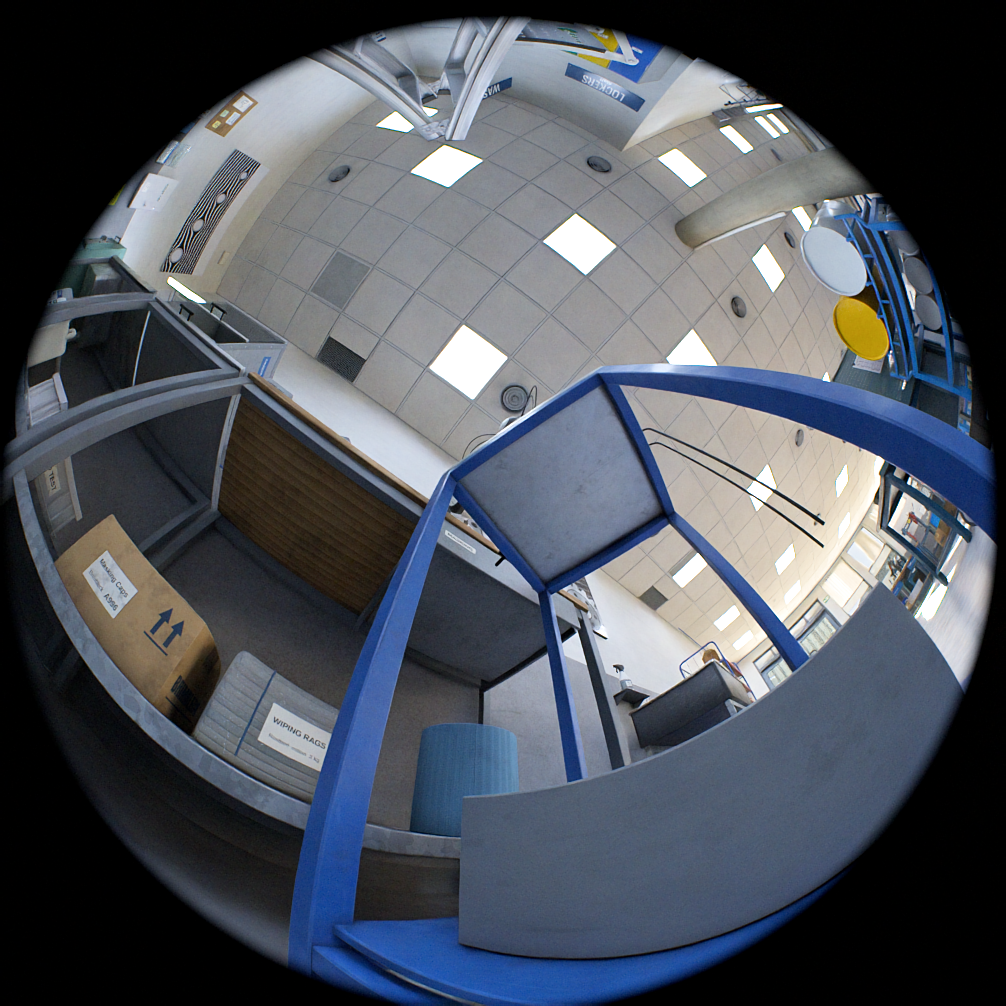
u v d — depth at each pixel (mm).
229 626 554
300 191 1275
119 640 97
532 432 511
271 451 624
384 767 578
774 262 1555
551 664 478
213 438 595
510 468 542
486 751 369
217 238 1044
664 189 1403
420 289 2186
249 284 1820
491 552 755
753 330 2161
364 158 1190
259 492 678
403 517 723
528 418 476
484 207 1748
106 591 105
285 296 2017
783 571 4035
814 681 52
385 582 709
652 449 2971
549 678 1390
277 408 547
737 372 152
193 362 467
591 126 925
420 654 958
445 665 992
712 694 973
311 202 1421
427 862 368
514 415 2819
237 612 603
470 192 1638
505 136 1171
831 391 72
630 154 1170
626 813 65
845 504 3310
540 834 73
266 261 1720
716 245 1689
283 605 752
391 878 274
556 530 606
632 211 1661
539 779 825
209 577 586
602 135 1016
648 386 301
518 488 561
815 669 54
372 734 131
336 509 709
